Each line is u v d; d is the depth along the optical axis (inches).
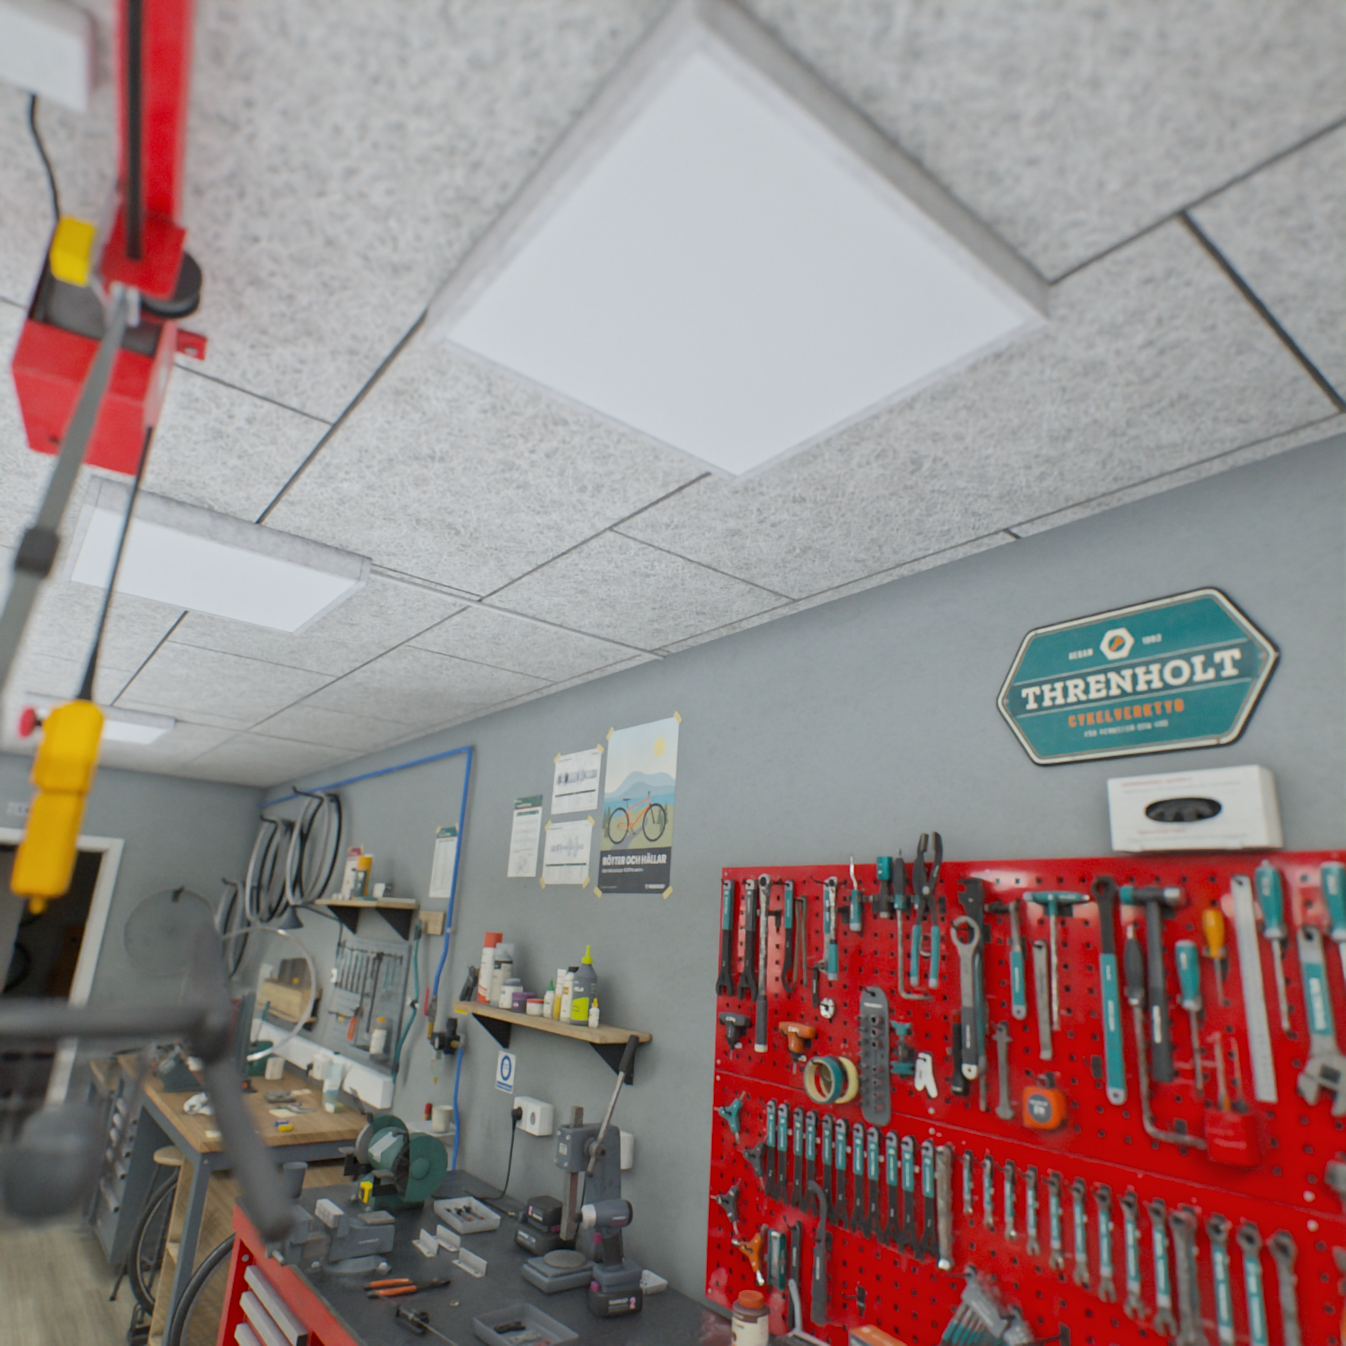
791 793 88.03
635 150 35.88
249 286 48.93
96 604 103.97
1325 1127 48.72
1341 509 55.39
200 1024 29.40
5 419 64.22
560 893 117.85
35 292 41.14
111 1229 168.67
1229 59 33.43
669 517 73.54
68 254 36.96
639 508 72.27
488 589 91.99
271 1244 26.11
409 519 76.75
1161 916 57.77
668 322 45.97
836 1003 77.07
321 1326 76.89
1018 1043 63.49
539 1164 107.99
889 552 77.69
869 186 36.87
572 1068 106.98
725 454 58.36
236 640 114.96
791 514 71.77
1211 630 59.67
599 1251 86.28
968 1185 63.67
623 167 36.72
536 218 39.58
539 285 43.84
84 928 438.65
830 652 88.07
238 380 57.80
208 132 39.25
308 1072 164.49
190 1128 133.98
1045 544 71.55
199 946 33.46
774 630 95.47
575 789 120.45
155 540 77.76
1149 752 61.11
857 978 75.89
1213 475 62.14
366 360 54.93
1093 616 66.57
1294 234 41.29
